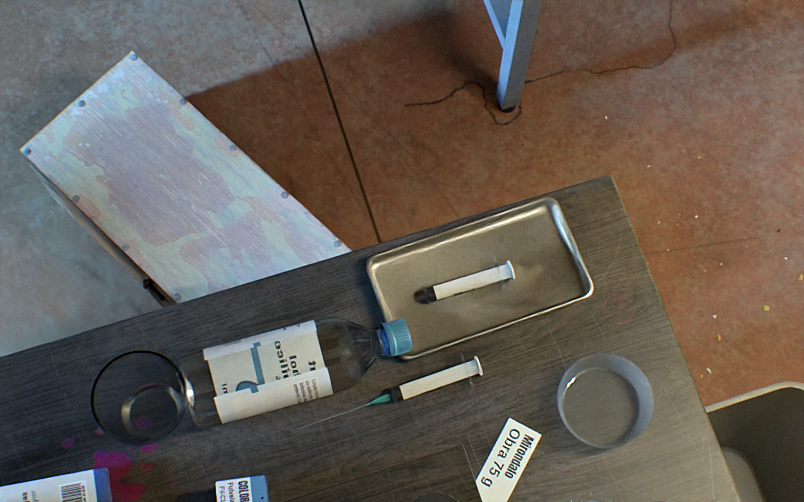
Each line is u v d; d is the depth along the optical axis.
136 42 2.252
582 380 1.195
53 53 2.243
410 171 2.179
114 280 2.109
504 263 1.228
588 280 1.211
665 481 1.165
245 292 1.219
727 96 2.232
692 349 2.083
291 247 1.902
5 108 2.208
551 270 1.227
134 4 2.277
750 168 2.188
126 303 2.097
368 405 1.185
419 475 0.746
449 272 1.225
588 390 1.192
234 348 1.134
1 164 2.174
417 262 1.228
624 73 2.244
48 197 2.155
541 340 1.207
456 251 1.232
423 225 2.147
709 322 2.098
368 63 2.244
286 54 2.248
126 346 1.200
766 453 1.953
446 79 2.236
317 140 2.195
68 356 1.197
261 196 1.927
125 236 1.904
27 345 2.072
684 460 1.172
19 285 2.105
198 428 1.176
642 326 1.213
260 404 1.131
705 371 2.071
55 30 2.258
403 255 1.229
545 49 2.257
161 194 1.926
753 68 2.250
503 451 1.170
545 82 2.236
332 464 1.167
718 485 1.165
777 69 2.250
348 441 1.174
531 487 1.162
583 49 2.258
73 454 1.167
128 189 1.928
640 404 1.188
